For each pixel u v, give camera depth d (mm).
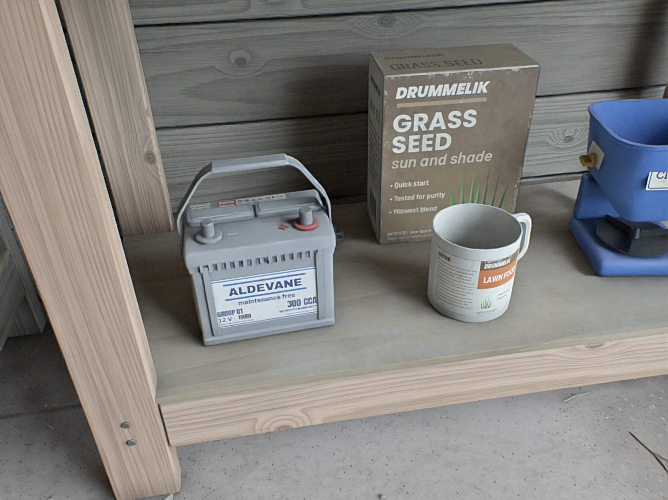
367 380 817
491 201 1027
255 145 1136
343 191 1224
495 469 903
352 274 978
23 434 975
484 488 878
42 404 1026
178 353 835
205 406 792
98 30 890
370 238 1066
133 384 749
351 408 843
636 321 873
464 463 912
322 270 813
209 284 784
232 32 1017
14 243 1086
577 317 882
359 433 961
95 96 941
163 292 949
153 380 770
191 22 1017
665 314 885
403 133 933
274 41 1036
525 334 854
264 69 1060
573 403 1005
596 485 880
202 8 987
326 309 856
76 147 571
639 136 977
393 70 897
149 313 907
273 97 1091
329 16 1037
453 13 1062
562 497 865
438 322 878
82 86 933
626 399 1011
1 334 995
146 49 1009
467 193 1011
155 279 977
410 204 1008
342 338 853
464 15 1068
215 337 838
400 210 1012
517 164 993
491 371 850
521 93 923
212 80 1055
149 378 751
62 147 569
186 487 888
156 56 1018
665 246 961
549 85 1172
